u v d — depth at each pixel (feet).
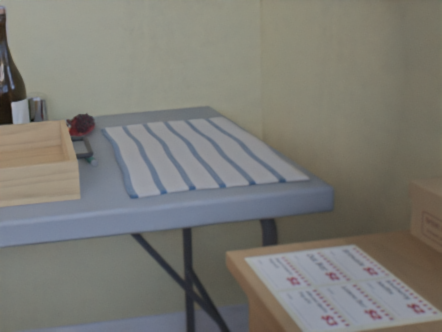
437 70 2.718
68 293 4.983
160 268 5.029
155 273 5.032
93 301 5.018
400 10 2.954
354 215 3.557
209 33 4.731
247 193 2.839
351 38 3.430
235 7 4.717
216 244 5.043
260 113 4.886
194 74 4.775
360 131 3.416
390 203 3.175
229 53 4.775
